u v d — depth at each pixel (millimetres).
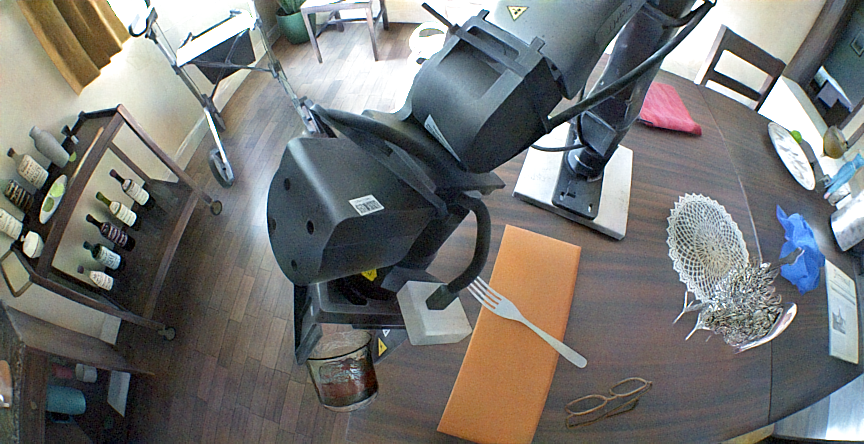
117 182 1070
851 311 245
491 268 421
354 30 2090
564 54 123
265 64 1965
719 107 587
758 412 248
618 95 293
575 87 148
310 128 1443
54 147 593
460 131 150
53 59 519
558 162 480
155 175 1326
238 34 1227
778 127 543
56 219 507
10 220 418
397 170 144
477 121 142
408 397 345
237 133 1631
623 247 423
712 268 390
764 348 302
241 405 953
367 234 138
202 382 986
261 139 1589
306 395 985
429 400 342
